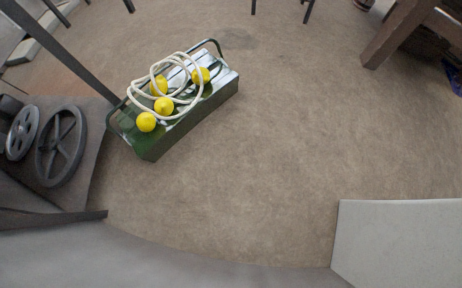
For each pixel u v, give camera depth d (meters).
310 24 0.792
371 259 0.289
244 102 0.628
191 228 0.496
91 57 0.739
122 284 0.216
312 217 0.506
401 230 0.236
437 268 0.135
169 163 0.559
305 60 0.700
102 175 0.540
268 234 0.492
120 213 0.501
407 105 0.647
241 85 0.651
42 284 0.121
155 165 0.556
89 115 0.485
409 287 0.166
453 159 0.556
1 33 0.671
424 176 0.535
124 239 0.415
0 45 0.163
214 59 0.568
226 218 0.508
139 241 0.441
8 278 0.094
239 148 0.576
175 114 0.500
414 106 0.648
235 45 0.722
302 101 0.632
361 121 0.611
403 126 0.609
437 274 0.130
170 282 0.277
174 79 0.544
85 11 0.957
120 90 0.654
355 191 0.528
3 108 0.407
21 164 0.421
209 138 0.586
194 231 0.493
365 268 0.296
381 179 0.538
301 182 0.541
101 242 0.338
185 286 0.277
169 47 0.725
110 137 0.586
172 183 0.539
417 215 0.208
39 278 0.127
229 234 0.492
